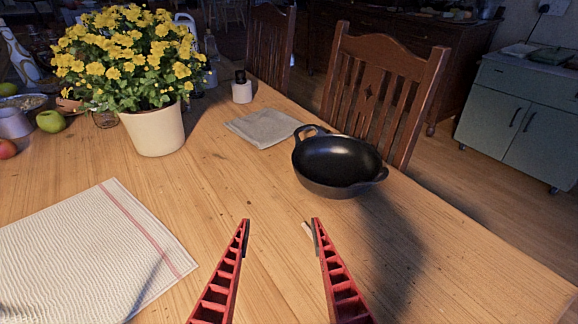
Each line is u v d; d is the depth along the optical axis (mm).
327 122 1157
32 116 1105
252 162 890
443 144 2343
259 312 522
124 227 679
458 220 699
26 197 765
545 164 1773
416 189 789
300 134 1024
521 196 1849
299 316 516
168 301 538
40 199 759
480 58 2284
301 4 3397
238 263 156
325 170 850
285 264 602
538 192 1880
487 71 1878
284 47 1302
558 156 1708
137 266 595
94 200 752
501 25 2164
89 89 755
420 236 660
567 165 1688
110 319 511
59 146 962
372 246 638
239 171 855
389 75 2566
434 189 1904
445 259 611
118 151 939
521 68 1723
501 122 1901
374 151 810
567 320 1242
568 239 1580
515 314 521
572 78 1557
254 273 585
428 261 607
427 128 2409
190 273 585
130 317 513
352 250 630
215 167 870
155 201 752
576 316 1257
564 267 1443
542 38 1997
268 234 666
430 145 2331
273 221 698
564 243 1558
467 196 1849
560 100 1624
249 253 624
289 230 675
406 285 563
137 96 753
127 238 653
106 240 648
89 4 3486
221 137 1008
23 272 587
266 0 5872
